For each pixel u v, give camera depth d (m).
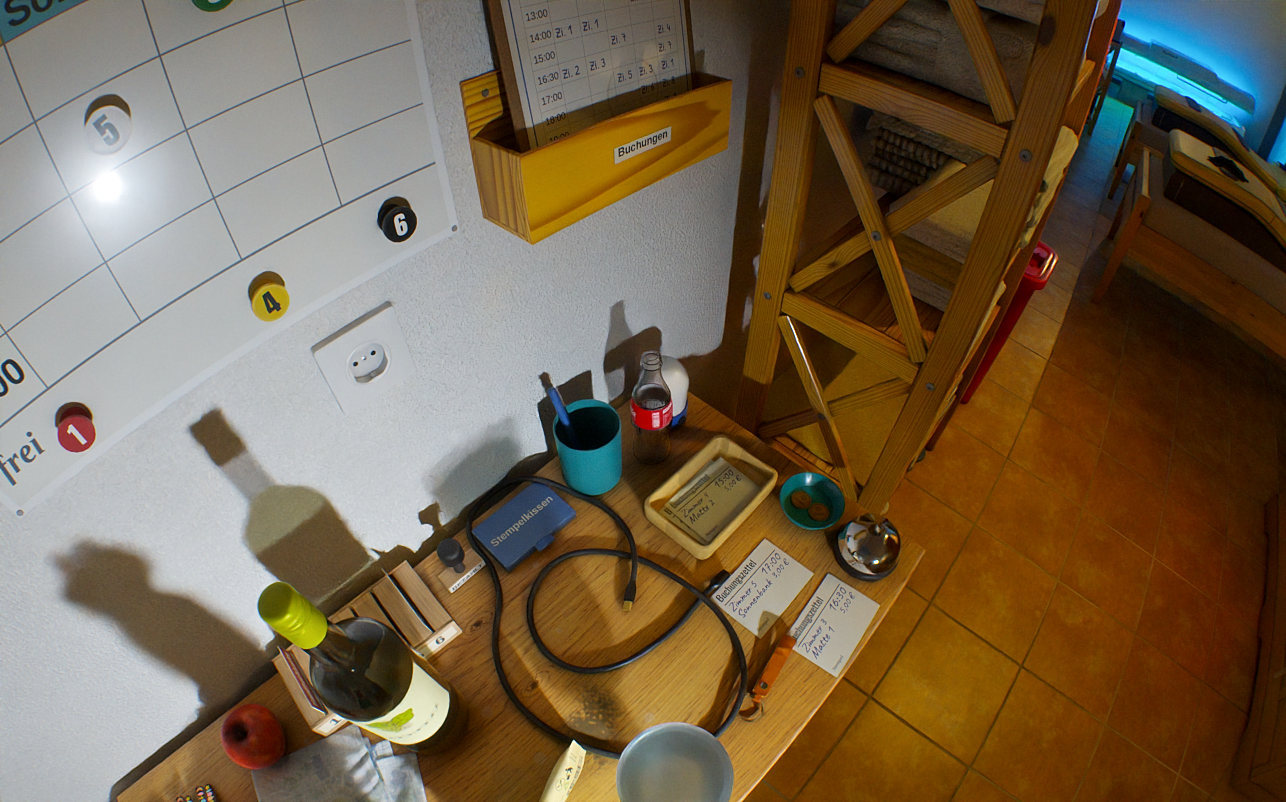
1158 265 1.888
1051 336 2.058
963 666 1.220
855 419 1.026
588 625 0.609
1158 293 2.309
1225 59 4.394
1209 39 4.429
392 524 0.621
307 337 0.430
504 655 0.584
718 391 1.125
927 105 0.488
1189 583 1.268
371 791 0.467
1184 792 0.855
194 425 0.381
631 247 0.692
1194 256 1.732
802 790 1.059
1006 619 1.291
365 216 0.405
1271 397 1.784
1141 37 5.188
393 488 0.595
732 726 0.528
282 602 0.293
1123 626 1.220
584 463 0.670
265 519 0.478
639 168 0.516
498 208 0.477
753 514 0.703
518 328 0.620
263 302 0.357
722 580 0.630
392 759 0.494
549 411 0.742
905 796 1.021
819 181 0.987
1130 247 1.958
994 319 1.299
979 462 1.648
